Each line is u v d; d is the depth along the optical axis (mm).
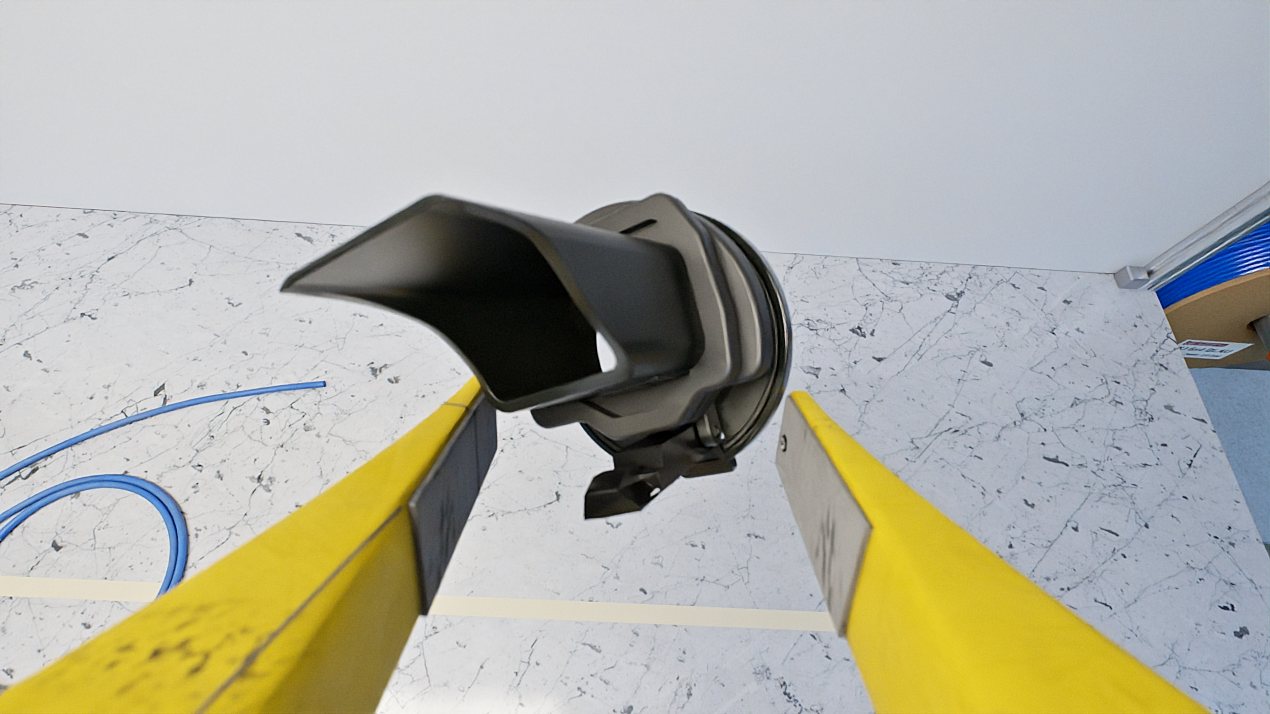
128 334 511
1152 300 593
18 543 432
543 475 478
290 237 565
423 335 527
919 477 496
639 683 416
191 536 441
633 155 479
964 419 522
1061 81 404
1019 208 521
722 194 517
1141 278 582
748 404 126
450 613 428
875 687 77
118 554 433
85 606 417
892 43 382
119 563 430
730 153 473
